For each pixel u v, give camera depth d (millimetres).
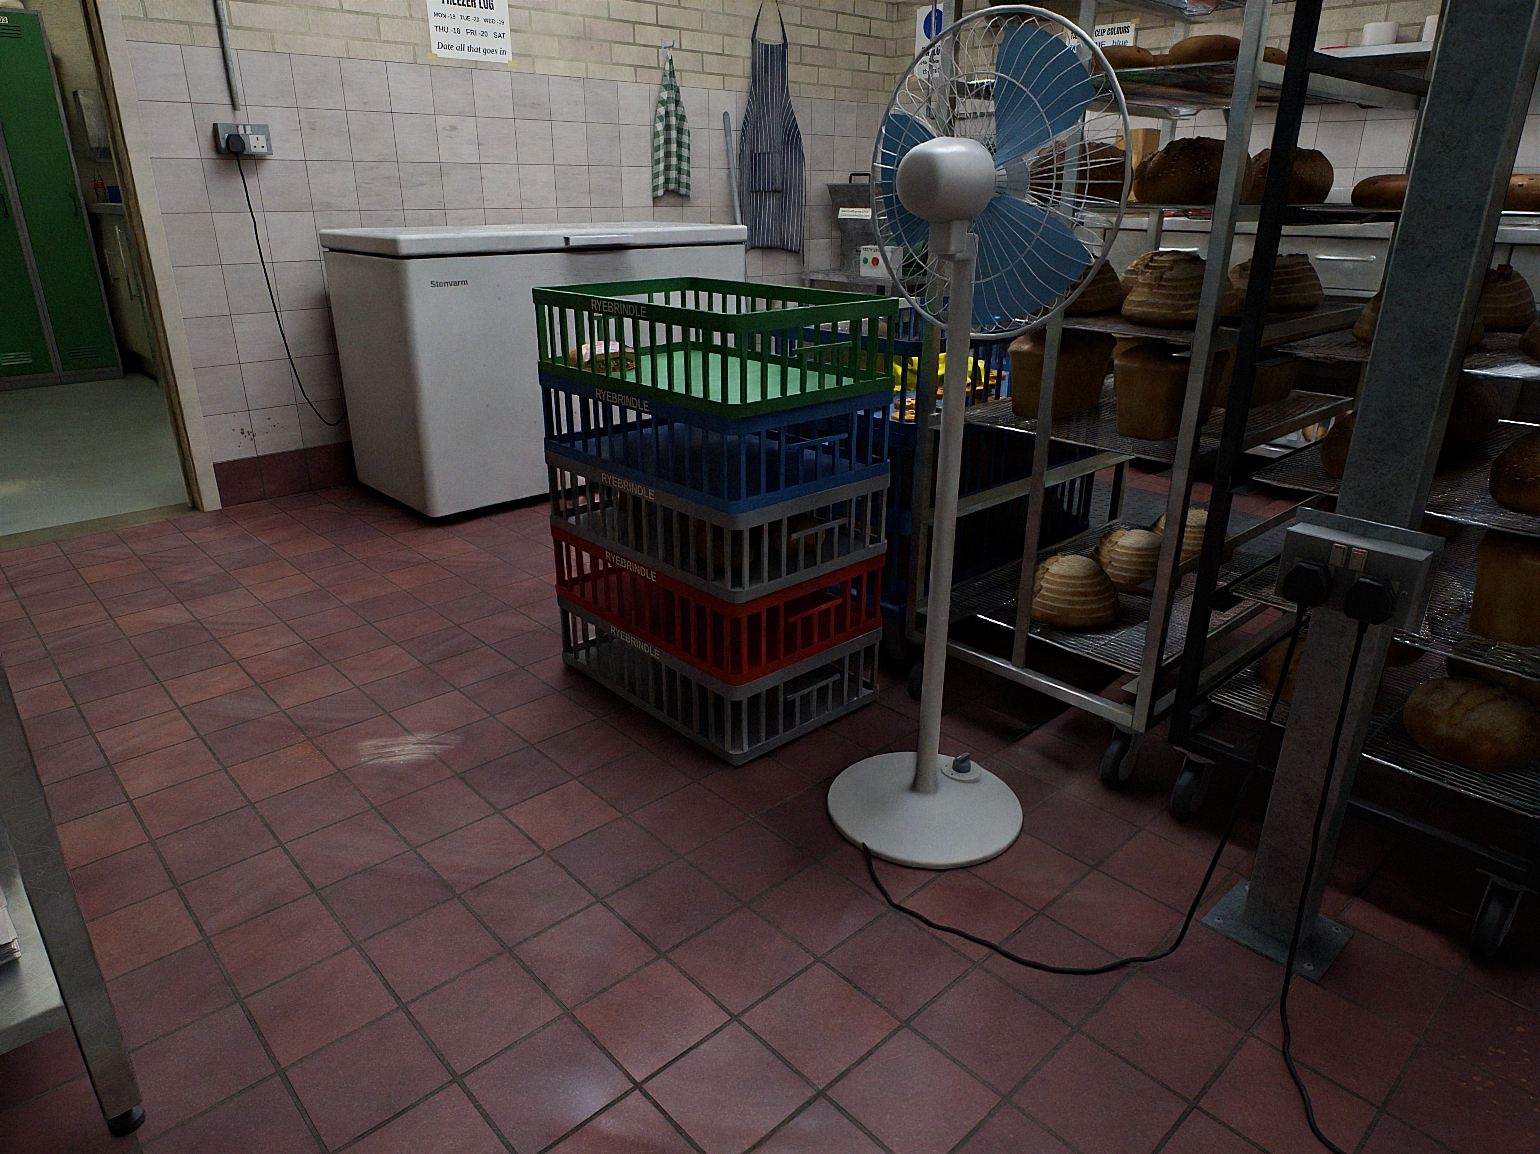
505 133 3541
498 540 2948
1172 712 1605
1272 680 1567
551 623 2387
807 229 4652
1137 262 1964
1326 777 1190
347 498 3343
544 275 3041
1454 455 1567
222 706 1998
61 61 5230
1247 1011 1263
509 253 2965
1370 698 1235
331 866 1528
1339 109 3426
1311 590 1156
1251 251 3113
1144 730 1651
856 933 1395
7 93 4781
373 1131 1097
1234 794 1719
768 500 1648
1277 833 1336
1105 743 1878
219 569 2716
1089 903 1455
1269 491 3463
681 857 1553
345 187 3228
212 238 3010
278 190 3097
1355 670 1209
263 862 1536
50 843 955
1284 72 1258
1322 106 3461
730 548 1641
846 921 1418
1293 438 3286
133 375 5538
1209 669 1822
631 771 1782
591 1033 1227
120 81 2739
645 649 1903
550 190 3720
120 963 1332
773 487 1742
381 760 1812
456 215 3503
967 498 1978
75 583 2616
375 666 2169
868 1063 1187
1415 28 3210
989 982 1309
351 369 3189
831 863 1541
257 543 2916
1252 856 1559
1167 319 1552
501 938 1383
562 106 3659
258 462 3280
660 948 1366
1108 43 3948
